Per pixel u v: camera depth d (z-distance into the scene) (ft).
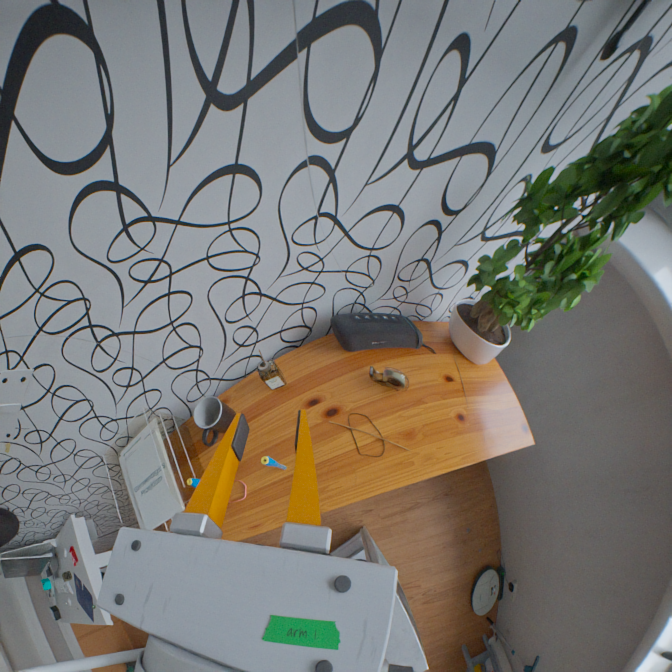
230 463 0.440
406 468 1.176
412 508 3.267
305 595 0.240
